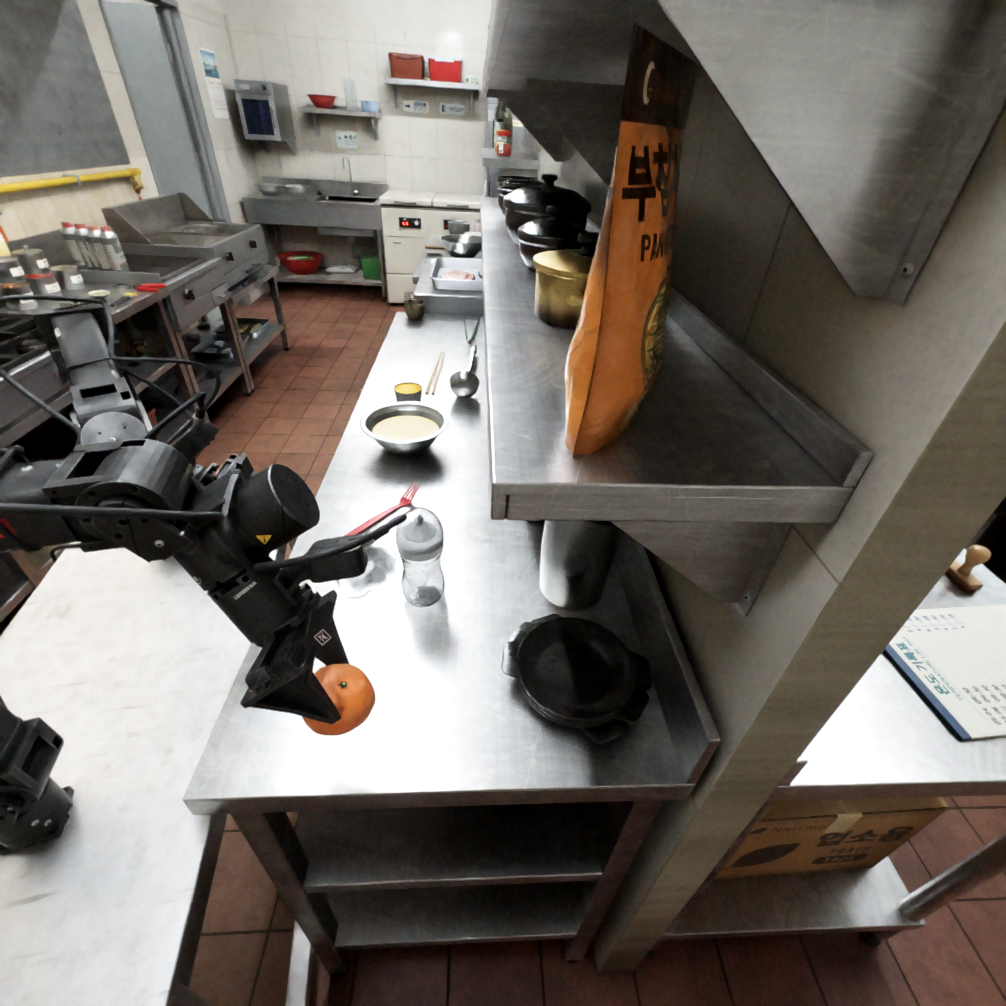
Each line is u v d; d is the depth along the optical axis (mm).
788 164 298
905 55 272
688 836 666
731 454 401
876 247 328
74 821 585
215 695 718
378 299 5104
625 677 676
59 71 2566
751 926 1029
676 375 529
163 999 473
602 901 868
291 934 1117
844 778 615
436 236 3437
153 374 2251
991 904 1234
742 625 525
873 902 1073
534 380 499
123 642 781
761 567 486
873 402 357
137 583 878
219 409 3048
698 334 610
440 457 1158
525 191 978
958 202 297
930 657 762
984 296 281
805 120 286
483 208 1535
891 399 342
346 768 593
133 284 2273
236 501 400
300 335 4148
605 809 876
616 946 966
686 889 791
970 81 280
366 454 1151
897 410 337
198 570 410
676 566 492
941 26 266
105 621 811
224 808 575
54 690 712
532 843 829
